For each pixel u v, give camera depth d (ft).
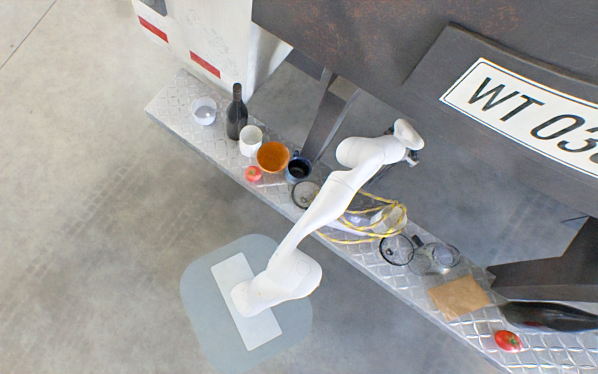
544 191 2.753
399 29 2.416
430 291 3.962
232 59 3.960
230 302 4.854
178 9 3.889
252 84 4.332
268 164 4.442
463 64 2.289
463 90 2.427
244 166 4.469
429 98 2.647
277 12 2.989
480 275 4.049
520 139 2.466
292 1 2.801
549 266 3.491
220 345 4.734
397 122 3.101
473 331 3.887
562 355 3.833
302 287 2.585
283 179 4.410
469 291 3.953
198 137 4.595
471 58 2.231
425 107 2.789
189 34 4.136
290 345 4.722
